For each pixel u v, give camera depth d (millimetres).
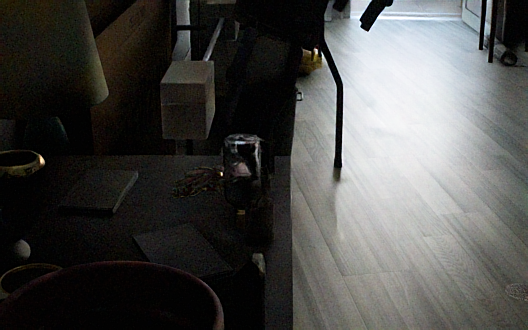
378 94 3573
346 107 3383
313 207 2409
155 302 508
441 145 2929
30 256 771
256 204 778
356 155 2831
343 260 2087
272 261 764
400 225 2285
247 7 725
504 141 2971
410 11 5623
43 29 966
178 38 3732
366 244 2173
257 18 719
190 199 905
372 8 938
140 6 1827
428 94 3576
